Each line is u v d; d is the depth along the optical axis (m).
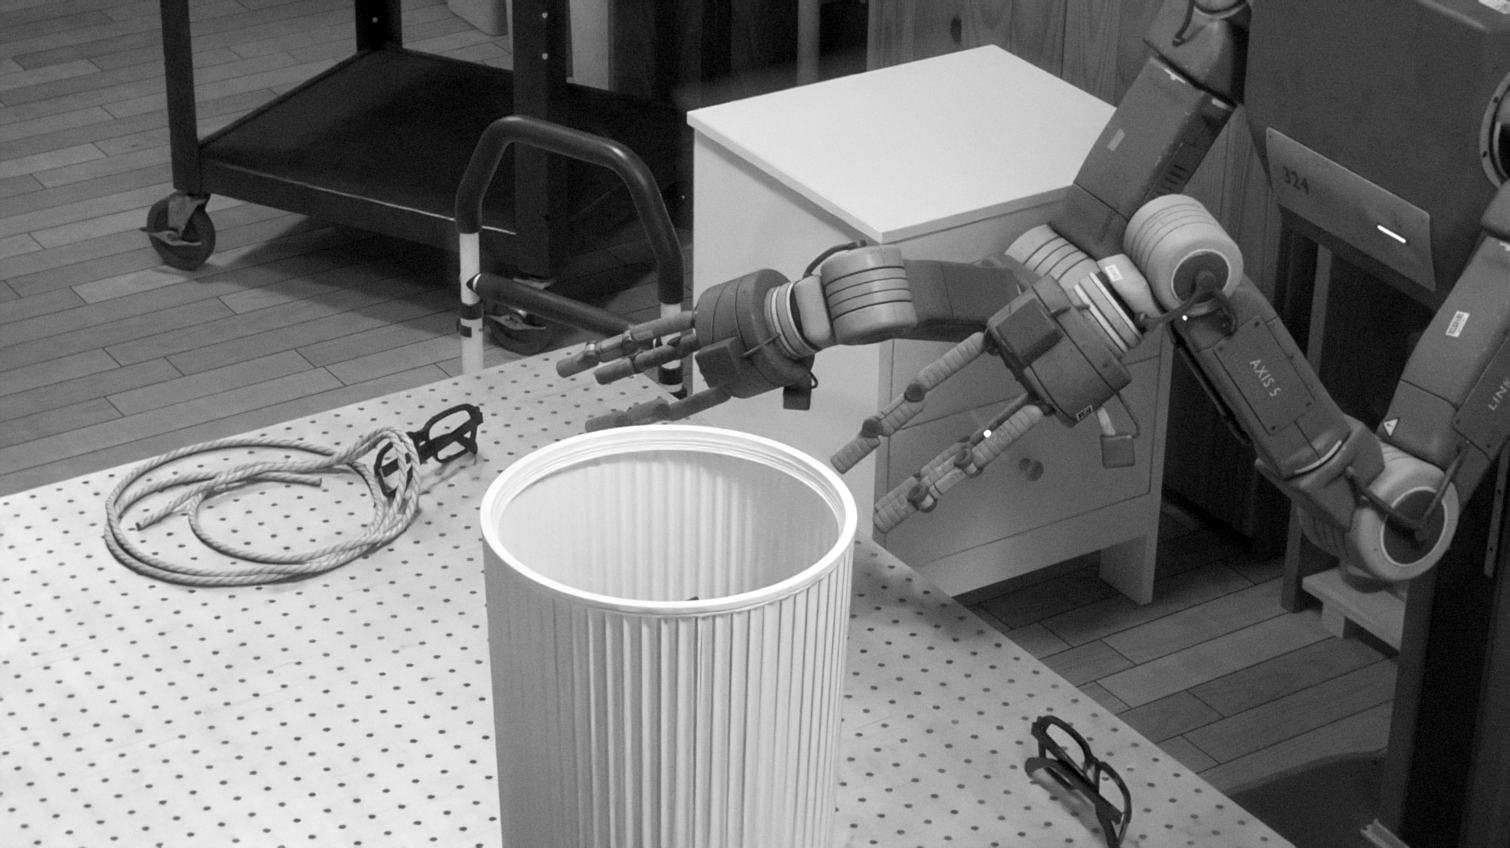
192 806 2.409
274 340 4.749
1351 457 2.414
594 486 2.326
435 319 4.819
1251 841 2.384
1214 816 2.412
